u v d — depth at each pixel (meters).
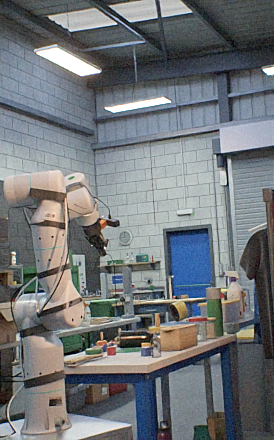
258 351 4.493
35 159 11.690
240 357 4.542
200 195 12.676
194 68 12.766
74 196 2.439
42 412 2.040
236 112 12.688
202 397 6.324
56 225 2.047
